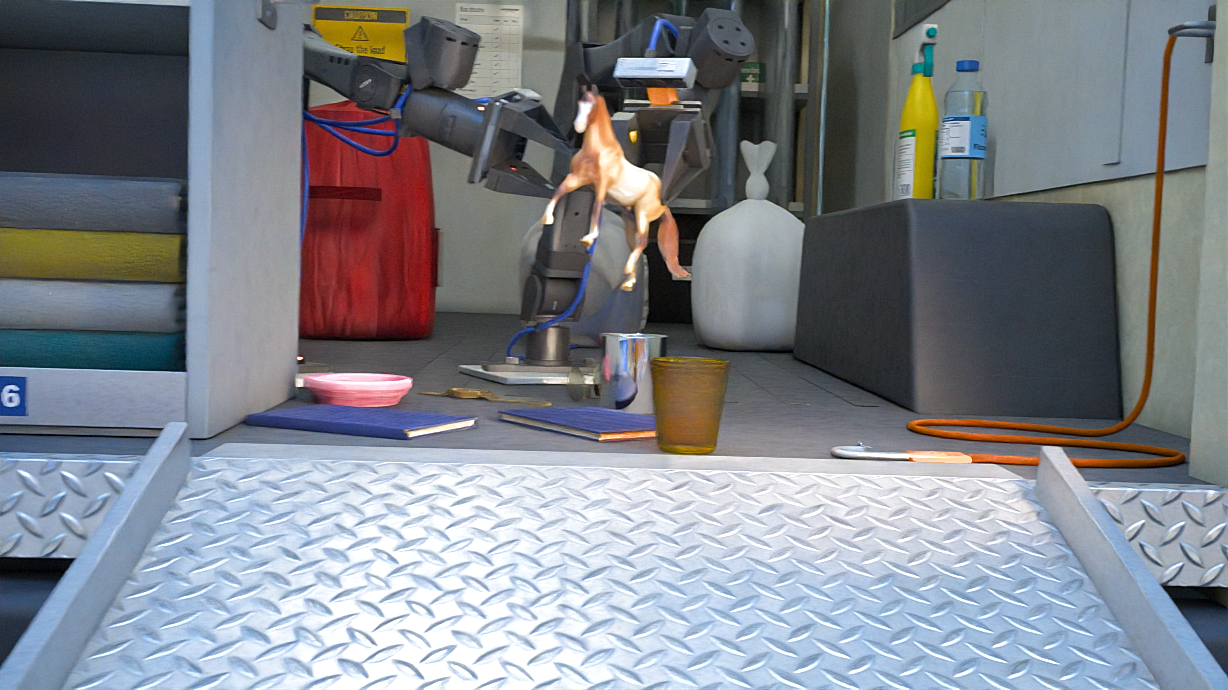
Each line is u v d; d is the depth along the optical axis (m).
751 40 1.581
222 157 1.280
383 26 4.301
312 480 1.089
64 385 1.249
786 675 0.871
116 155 1.628
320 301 2.736
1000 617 0.944
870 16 3.656
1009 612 0.951
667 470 1.129
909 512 1.079
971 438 1.435
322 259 2.730
